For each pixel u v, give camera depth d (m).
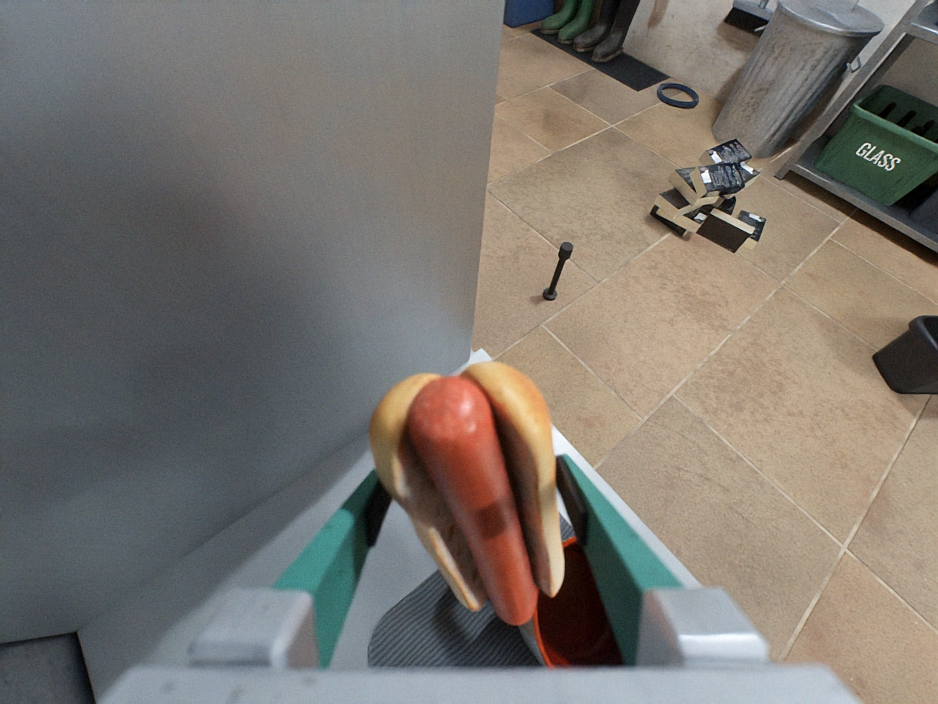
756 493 1.055
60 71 0.086
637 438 1.117
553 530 0.126
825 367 1.290
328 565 0.073
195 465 0.221
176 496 0.230
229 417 0.211
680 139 1.977
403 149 0.163
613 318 1.342
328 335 0.217
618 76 2.296
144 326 0.142
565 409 1.152
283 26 0.107
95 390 0.147
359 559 0.092
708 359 1.279
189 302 0.148
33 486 0.159
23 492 0.157
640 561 0.074
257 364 0.196
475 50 0.152
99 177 0.104
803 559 0.974
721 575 0.944
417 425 0.078
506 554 0.119
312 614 0.063
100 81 0.092
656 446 1.108
